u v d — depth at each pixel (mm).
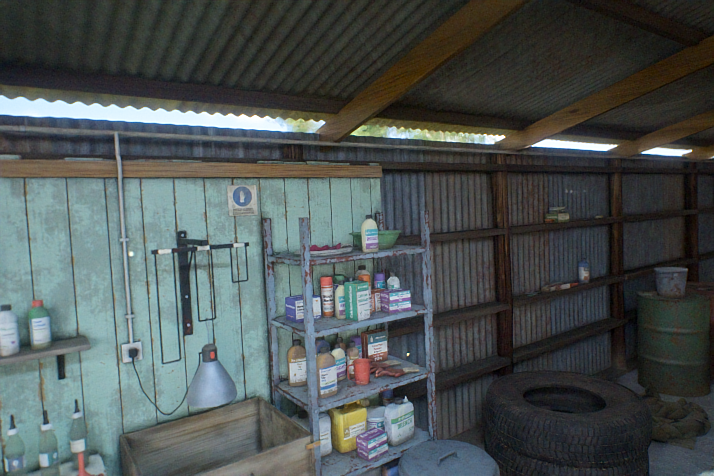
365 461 2473
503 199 3784
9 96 2123
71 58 1944
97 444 2125
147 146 2398
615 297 4900
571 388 3443
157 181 2251
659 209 5638
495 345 3963
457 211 3688
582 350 4717
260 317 2561
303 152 2894
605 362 4985
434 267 3544
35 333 1888
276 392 2576
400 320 3370
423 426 3506
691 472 3131
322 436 2520
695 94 3949
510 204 4032
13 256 1940
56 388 2032
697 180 5878
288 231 2648
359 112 2605
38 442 1999
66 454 2058
